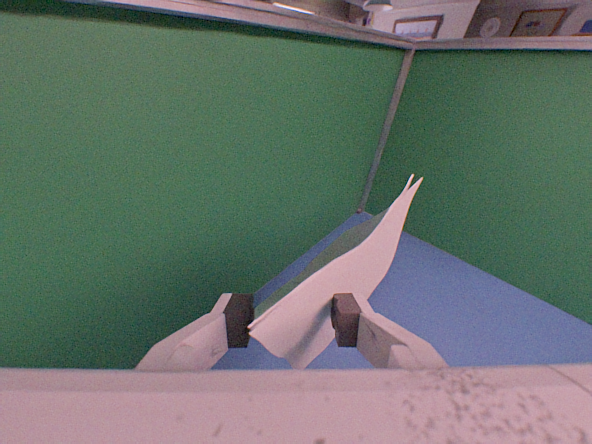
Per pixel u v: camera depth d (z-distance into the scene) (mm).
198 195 311
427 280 646
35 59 152
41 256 211
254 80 286
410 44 521
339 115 474
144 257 296
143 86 205
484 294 609
